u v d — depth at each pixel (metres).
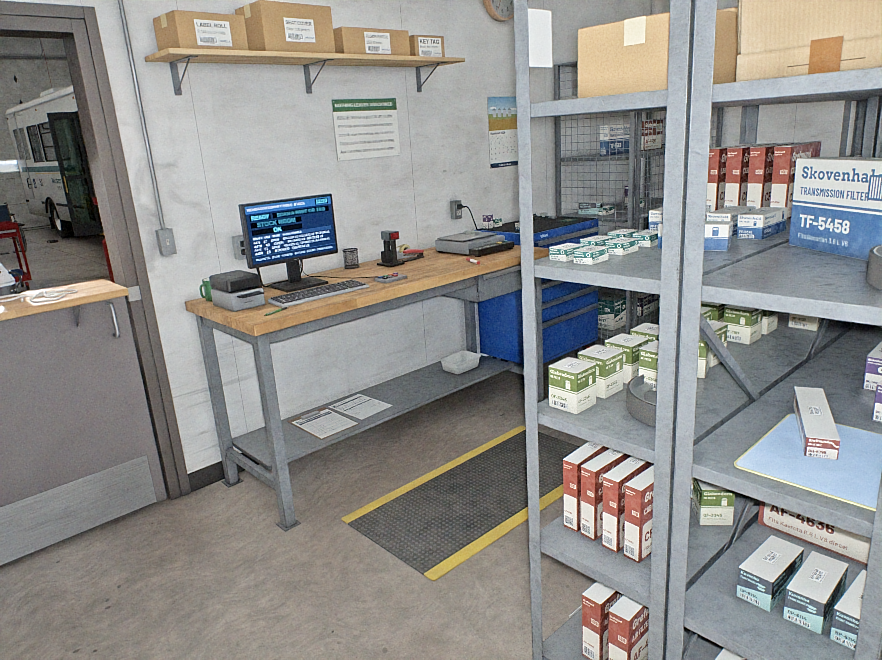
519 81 1.425
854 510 1.151
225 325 2.740
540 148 4.413
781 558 1.494
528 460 1.697
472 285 3.298
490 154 4.092
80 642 2.197
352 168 3.418
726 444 1.412
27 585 2.511
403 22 3.479
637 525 1.604
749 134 2.227
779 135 4.575
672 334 1.300
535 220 4.267
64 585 2.496
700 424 1.511
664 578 1.464
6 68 15.224
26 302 2.462
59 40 15.885
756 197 1.928
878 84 0.956
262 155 3.066
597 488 1.692
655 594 1.494
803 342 1.994
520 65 1.413
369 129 3.444
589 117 4.723
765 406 1.580
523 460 3.175
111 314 2.738
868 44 1.001
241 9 2.796
